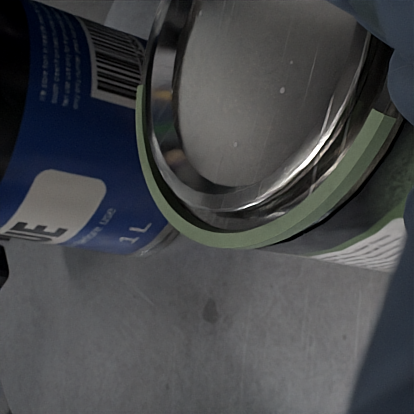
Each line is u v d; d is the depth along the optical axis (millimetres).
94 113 317
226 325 328
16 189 311
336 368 276
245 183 187
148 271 382
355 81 157
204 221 200
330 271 286
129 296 392
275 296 307
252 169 186
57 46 314
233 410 316
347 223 175
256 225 183
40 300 471
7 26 302
